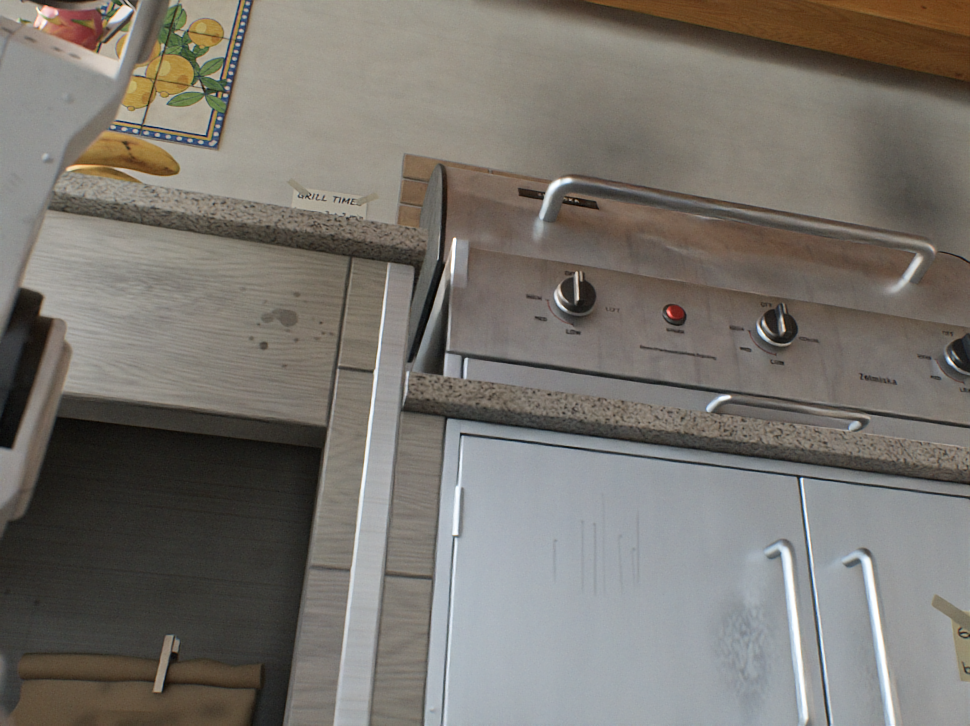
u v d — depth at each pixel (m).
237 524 1.439
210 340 0.965
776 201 2.170
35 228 0.645
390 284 1.040
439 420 0.978
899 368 1.172
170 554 1.397
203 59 1.989
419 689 0.849
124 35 1.973
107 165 1.015
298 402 0.954
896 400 1.142
